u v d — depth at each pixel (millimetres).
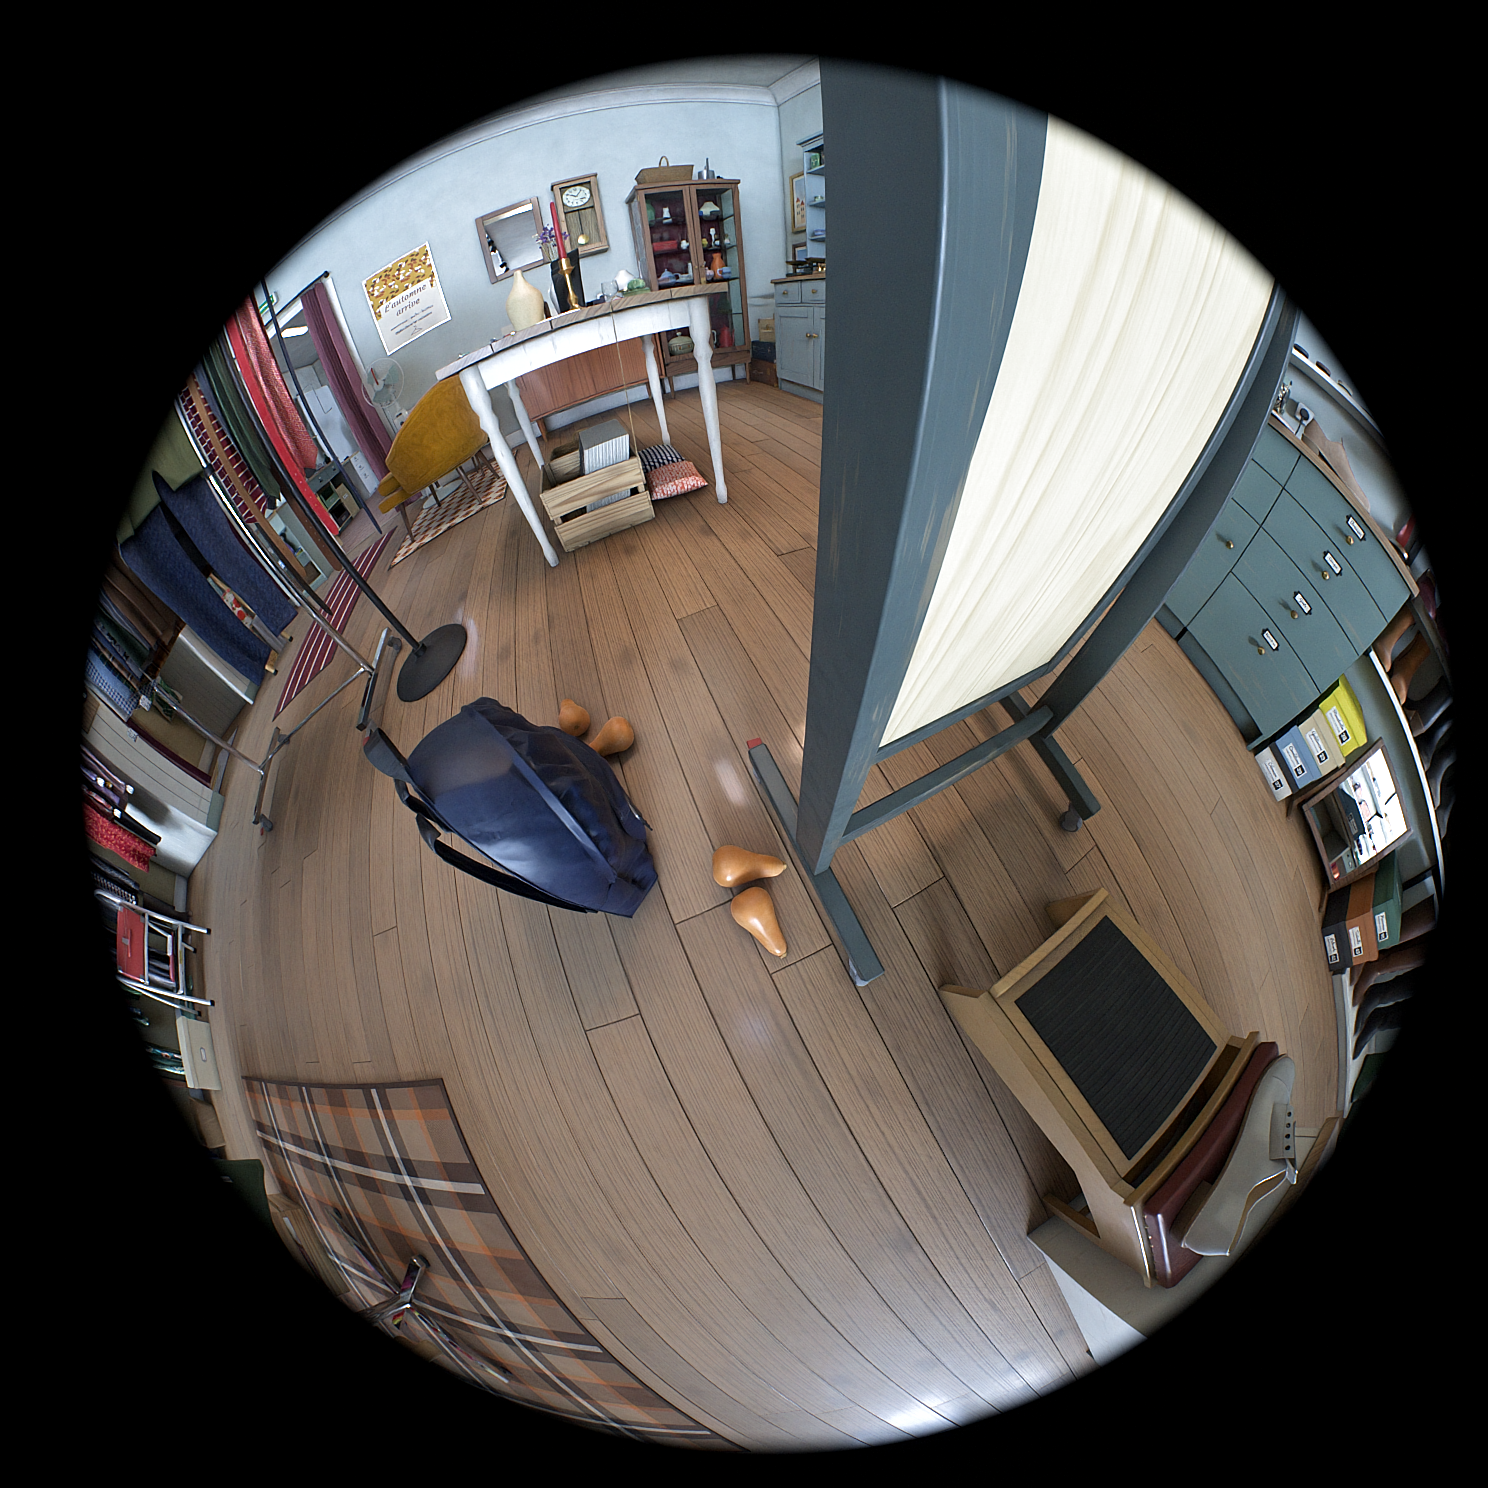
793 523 1119
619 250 1140
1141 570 313
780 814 573
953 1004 483
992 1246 260
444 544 1382
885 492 92
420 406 910
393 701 898
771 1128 441
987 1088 438
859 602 134
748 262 1511
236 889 561
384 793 744
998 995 380
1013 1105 413
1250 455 108
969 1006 428
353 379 832
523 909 616
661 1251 307
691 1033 520
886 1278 259
